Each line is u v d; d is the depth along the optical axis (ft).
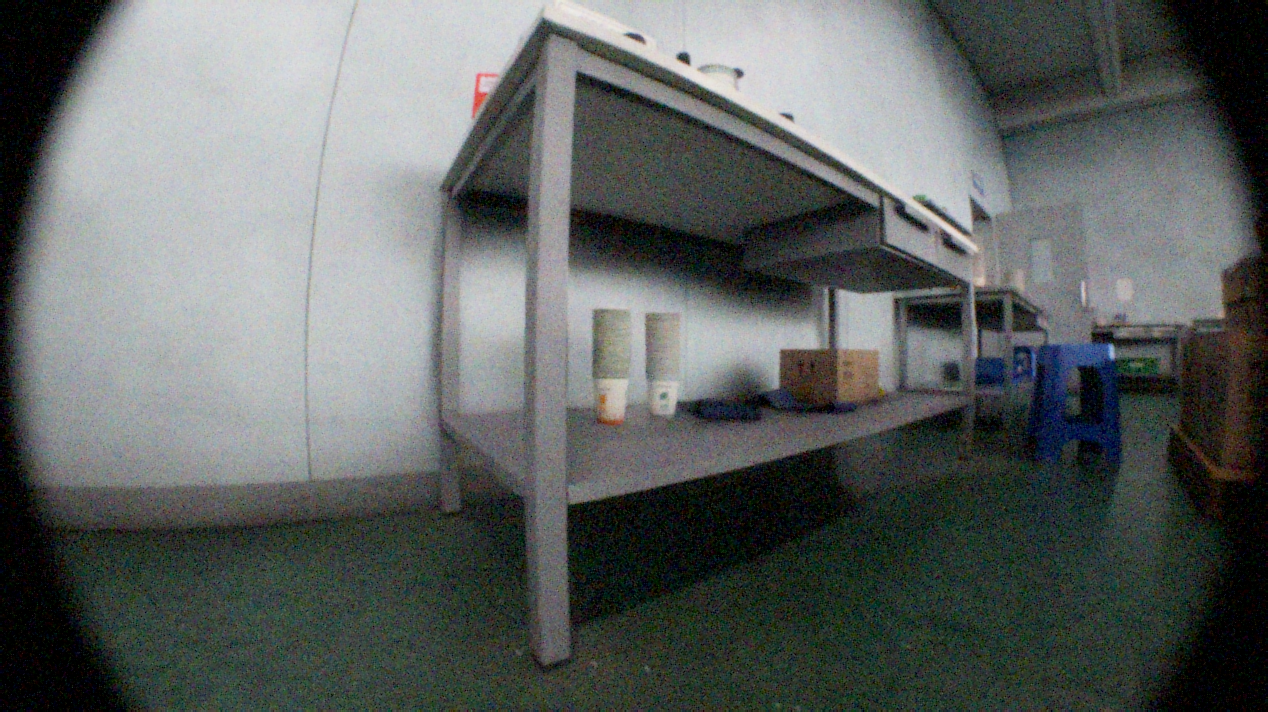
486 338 3.715
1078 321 11.864
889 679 1.441
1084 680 1.116
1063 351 4.471
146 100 2.038
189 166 2.310
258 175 2.626
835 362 4.142
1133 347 13.524
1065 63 13.497
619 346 3.113
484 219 3.694
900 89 9.379
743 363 5.627
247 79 2.492
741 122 2.309
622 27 4.507
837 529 3.071
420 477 3.361
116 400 2.042
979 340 12.049
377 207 3.170
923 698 1.295
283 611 1.707
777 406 4.045
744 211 3.971
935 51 11.847
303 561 2.243
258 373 2.676
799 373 4.490
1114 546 2.093
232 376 2.564
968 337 4.886
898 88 9.301
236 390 2.579
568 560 2.640
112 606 1.265
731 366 5.494
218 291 2.500
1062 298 12.310
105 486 1.948
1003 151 17.751
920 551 2.573
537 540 1.585
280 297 2.768
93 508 1.866
